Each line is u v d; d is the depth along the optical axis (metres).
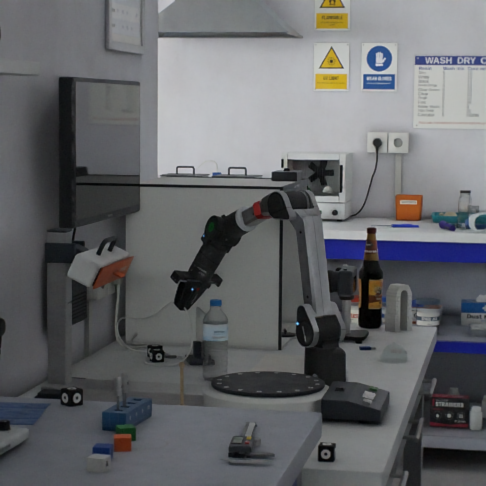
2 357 2.867
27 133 2.976
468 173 5.830
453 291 5.849
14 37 2.883
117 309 3.491
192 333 3.328
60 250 2.839
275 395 2.707
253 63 5.956
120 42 3.610
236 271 3.519
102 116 3.172
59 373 2.880
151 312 3.570
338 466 2.380
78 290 3.158
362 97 5.883
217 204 3.512
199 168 6.042
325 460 2.408
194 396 2.799
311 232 3.022
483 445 5.216
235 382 2.809
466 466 5.375
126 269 2.953
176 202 3.532
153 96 3.995
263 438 2.147
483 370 5.856
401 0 5.817
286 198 3.042
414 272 5.872
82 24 3.329
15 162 2.909
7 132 2.859
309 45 5.905
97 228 3.495
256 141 5.985
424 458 5.491
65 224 2.995
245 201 3.498
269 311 3.512
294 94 5.936
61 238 2.852
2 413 2.299
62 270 2.858
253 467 1.973
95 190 3.135
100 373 3.185
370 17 5.847
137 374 3.178
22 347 2.982
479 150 5.813
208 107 6.010
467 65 5.786
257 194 3.491
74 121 2.976
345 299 3.667
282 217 3.044
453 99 5.810
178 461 2.002
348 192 5.720
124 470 1.950
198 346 3.322
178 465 1.980
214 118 6.010
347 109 5.900
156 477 1.915
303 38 5.907
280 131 5.962
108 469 1.950
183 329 3.558
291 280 3.919
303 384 2.796
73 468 1.958
